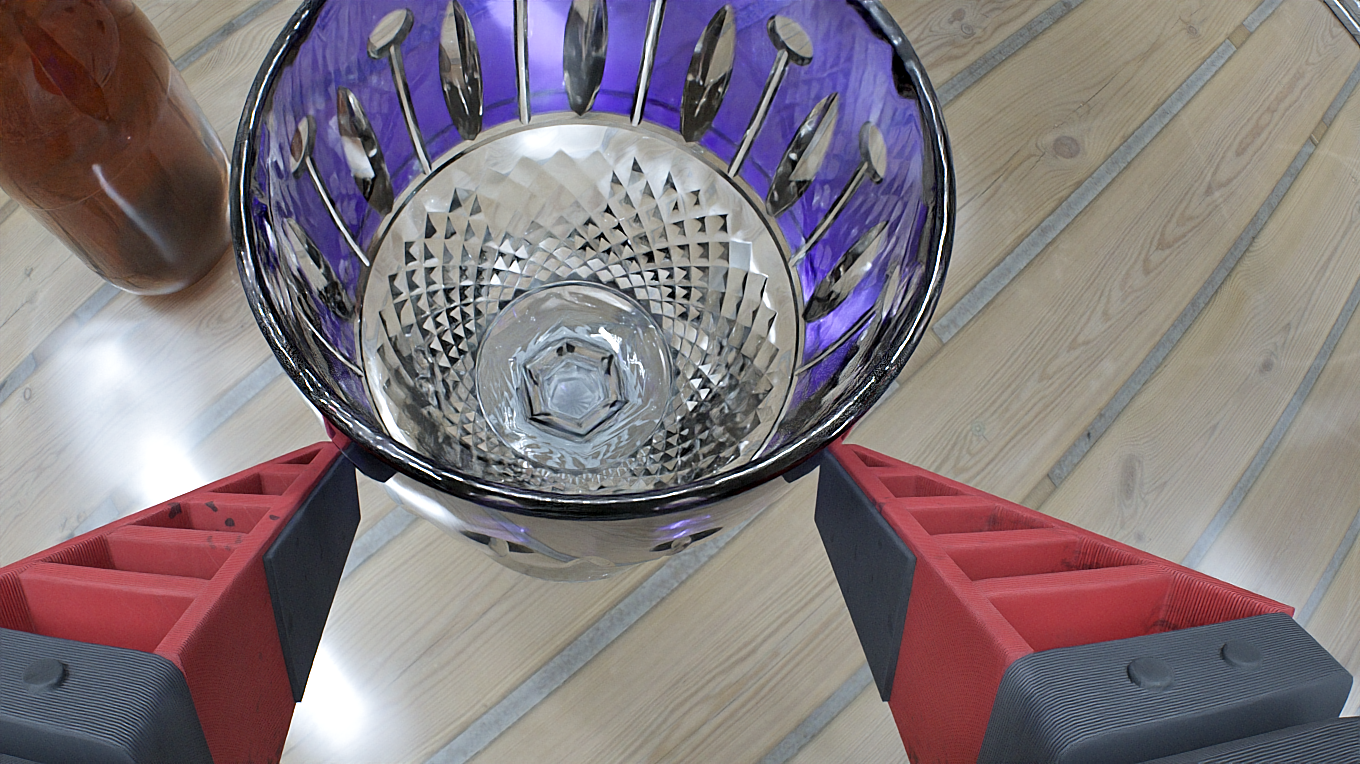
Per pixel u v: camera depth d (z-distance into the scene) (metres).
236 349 0.260
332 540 0.112
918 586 0.095
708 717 0.255
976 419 0.290
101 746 0.053
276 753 0.085
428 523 0.257
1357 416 0.320
